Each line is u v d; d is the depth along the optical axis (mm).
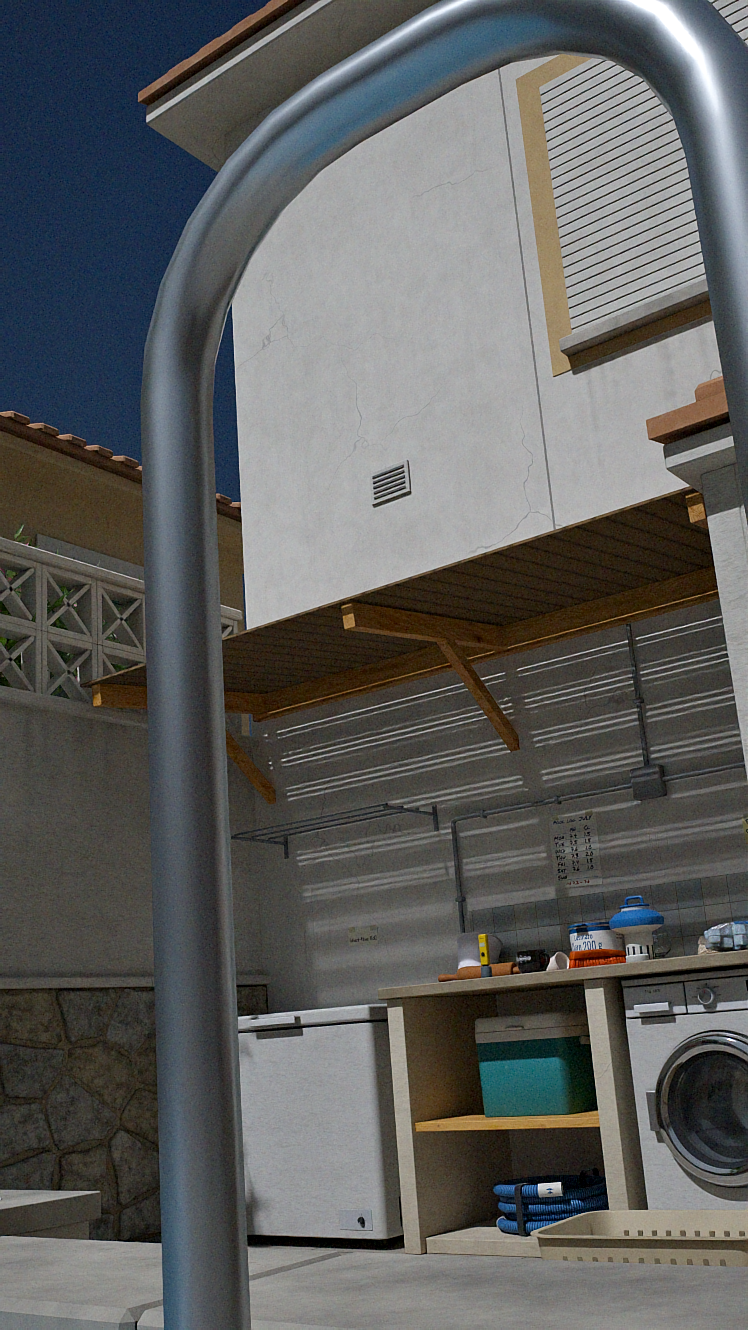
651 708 4967
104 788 5394
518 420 5595
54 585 5493
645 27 553
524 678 5340
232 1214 595
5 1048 4684
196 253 710
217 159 7366
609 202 5484
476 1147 4810
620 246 5410
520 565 4428
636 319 5242
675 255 5240
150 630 675
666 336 5223
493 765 5355
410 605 4764
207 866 636
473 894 5300
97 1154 4900
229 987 628
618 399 5307
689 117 533
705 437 3587
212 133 7152
